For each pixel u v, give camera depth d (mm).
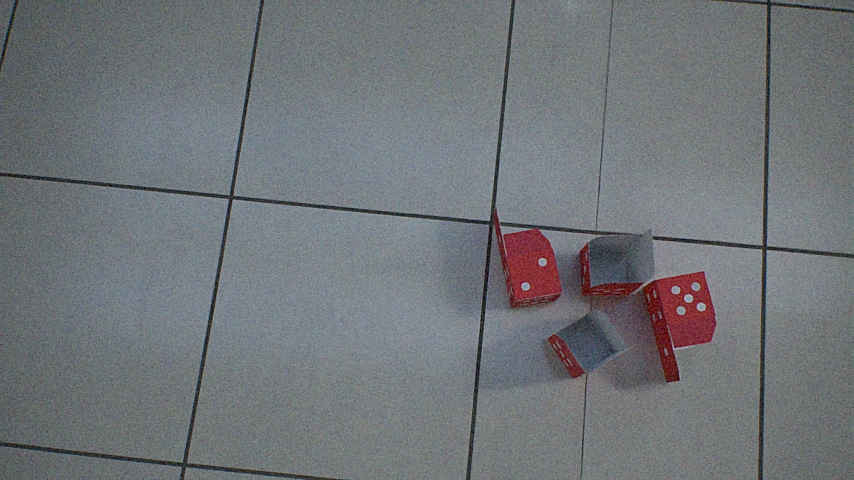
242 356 814
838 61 868
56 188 859
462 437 790
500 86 873
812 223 829
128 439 799
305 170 857
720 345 804
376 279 829
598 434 788
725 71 869
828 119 854
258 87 880
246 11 900
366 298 824
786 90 862
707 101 862
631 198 840
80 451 799
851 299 811
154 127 872
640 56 876
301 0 901
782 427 785
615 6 890
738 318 810
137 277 835
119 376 813
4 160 868
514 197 844
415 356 809
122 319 826
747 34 878
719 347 804
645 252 745
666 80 869
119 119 875
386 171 855
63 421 805
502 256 812
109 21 902
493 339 811
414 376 805
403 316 819
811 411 787
